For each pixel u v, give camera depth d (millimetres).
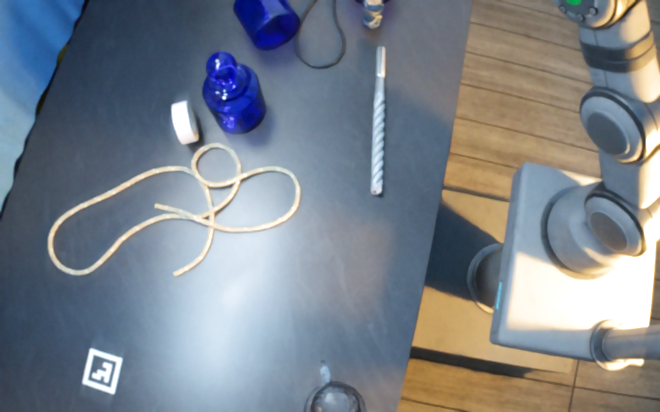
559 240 842
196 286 989
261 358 954
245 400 936
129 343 964
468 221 1520
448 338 1442
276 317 972
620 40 506
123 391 942
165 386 944
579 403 1663
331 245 1002
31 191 1045
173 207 1020
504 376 1697
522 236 892
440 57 1094
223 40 1117
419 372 1709
